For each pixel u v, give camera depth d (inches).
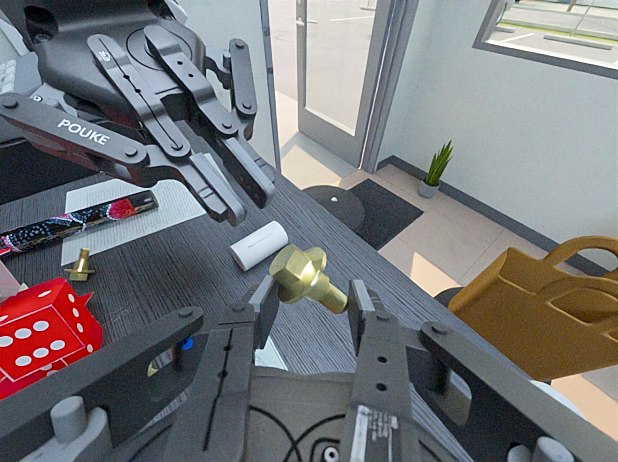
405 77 67.06
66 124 3.88
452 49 60.86
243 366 2.19
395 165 91.68
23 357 7.51
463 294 25.61
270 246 13.98
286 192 19.21
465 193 75.69
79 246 15.19
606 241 16.57
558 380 44.57
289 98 136.81
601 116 46.87
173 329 3.03
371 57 64.75
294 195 18.98
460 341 2.97
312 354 11.26
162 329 3.02
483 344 11.69
